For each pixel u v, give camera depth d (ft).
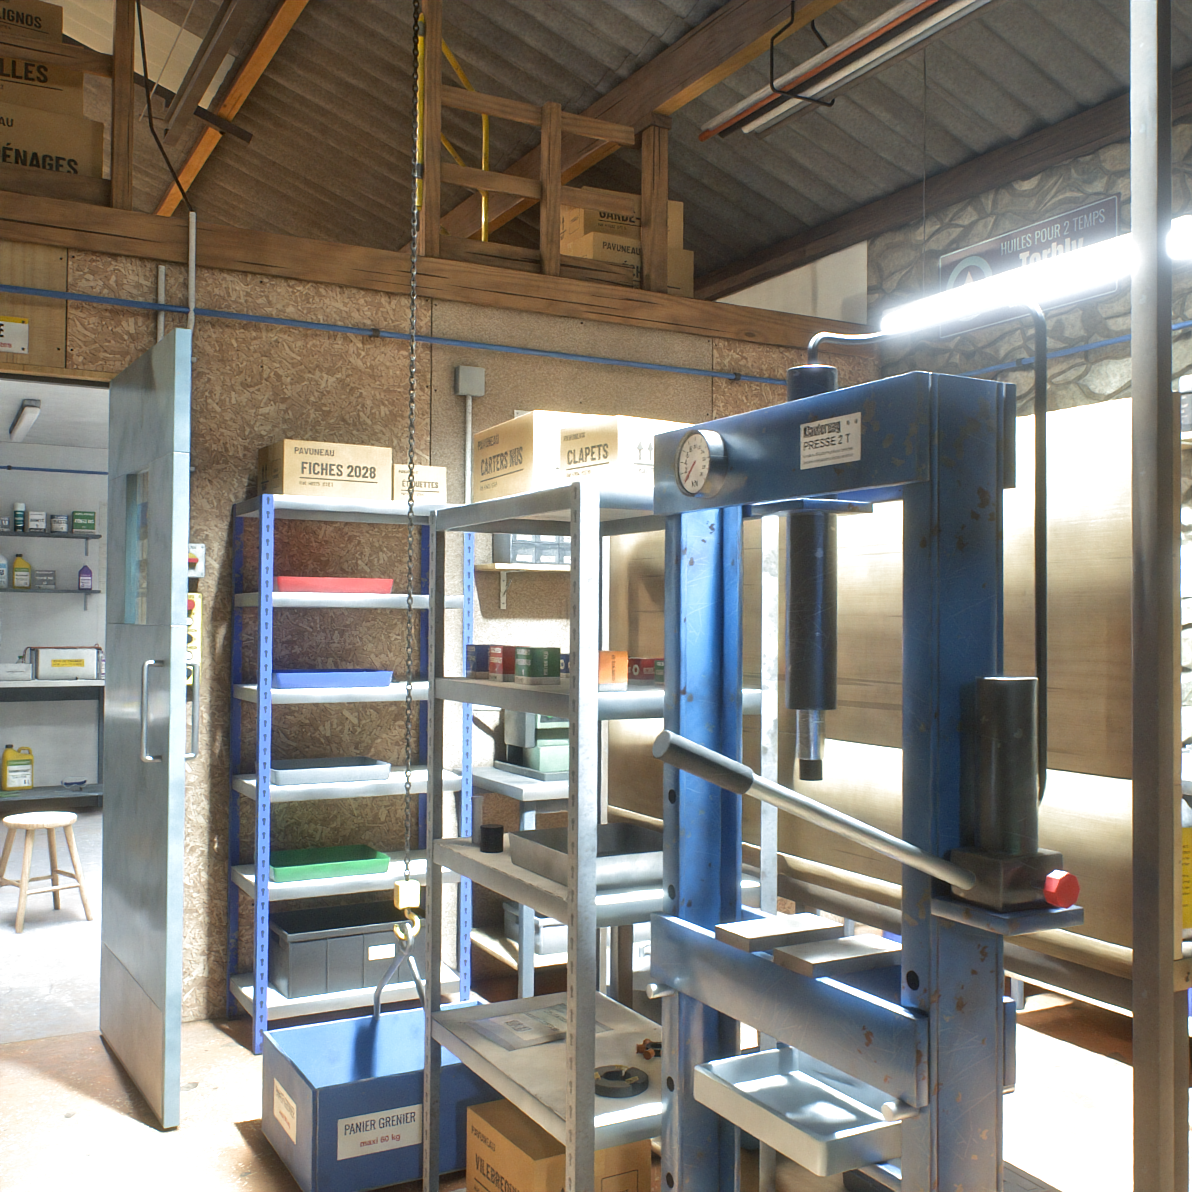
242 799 13.676
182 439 10.645
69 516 28.381
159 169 25.138
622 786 9.165
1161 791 5.127
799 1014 5.399
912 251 17.637
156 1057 10.727
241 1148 10.201
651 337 16.285
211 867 13.507
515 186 15.594
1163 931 5.120
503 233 23.041
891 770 6.652
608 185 20.136
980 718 4.724
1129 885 5.342
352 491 13.150
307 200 24.271
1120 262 11.927
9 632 27.752
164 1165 9.875
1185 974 5.182
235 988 13.193
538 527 8.984
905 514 4.976
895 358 17.908
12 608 27.789
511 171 20.318
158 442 11.088
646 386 16.237
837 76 13.332
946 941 4.855
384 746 14.462
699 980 6.085
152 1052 10.859
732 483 5.909
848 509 5.663
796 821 7.358
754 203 19.335
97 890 19.749
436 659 8.635
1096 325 14.858
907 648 4.953
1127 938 5.346
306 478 12.889
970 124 15.942
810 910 10.164
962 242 16.793
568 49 17.084
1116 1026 13.450
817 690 5.676
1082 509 5.590
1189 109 13.748
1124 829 5.369
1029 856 4.630
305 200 24.269
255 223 26.130
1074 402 15.122
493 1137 8.075
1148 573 5.179
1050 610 5.738
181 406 10.645
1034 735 4.673
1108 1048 12.752
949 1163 4.845
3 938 16.774
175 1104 10.537
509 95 18.591
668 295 16.305
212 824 13.519
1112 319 14.660
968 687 4.931
